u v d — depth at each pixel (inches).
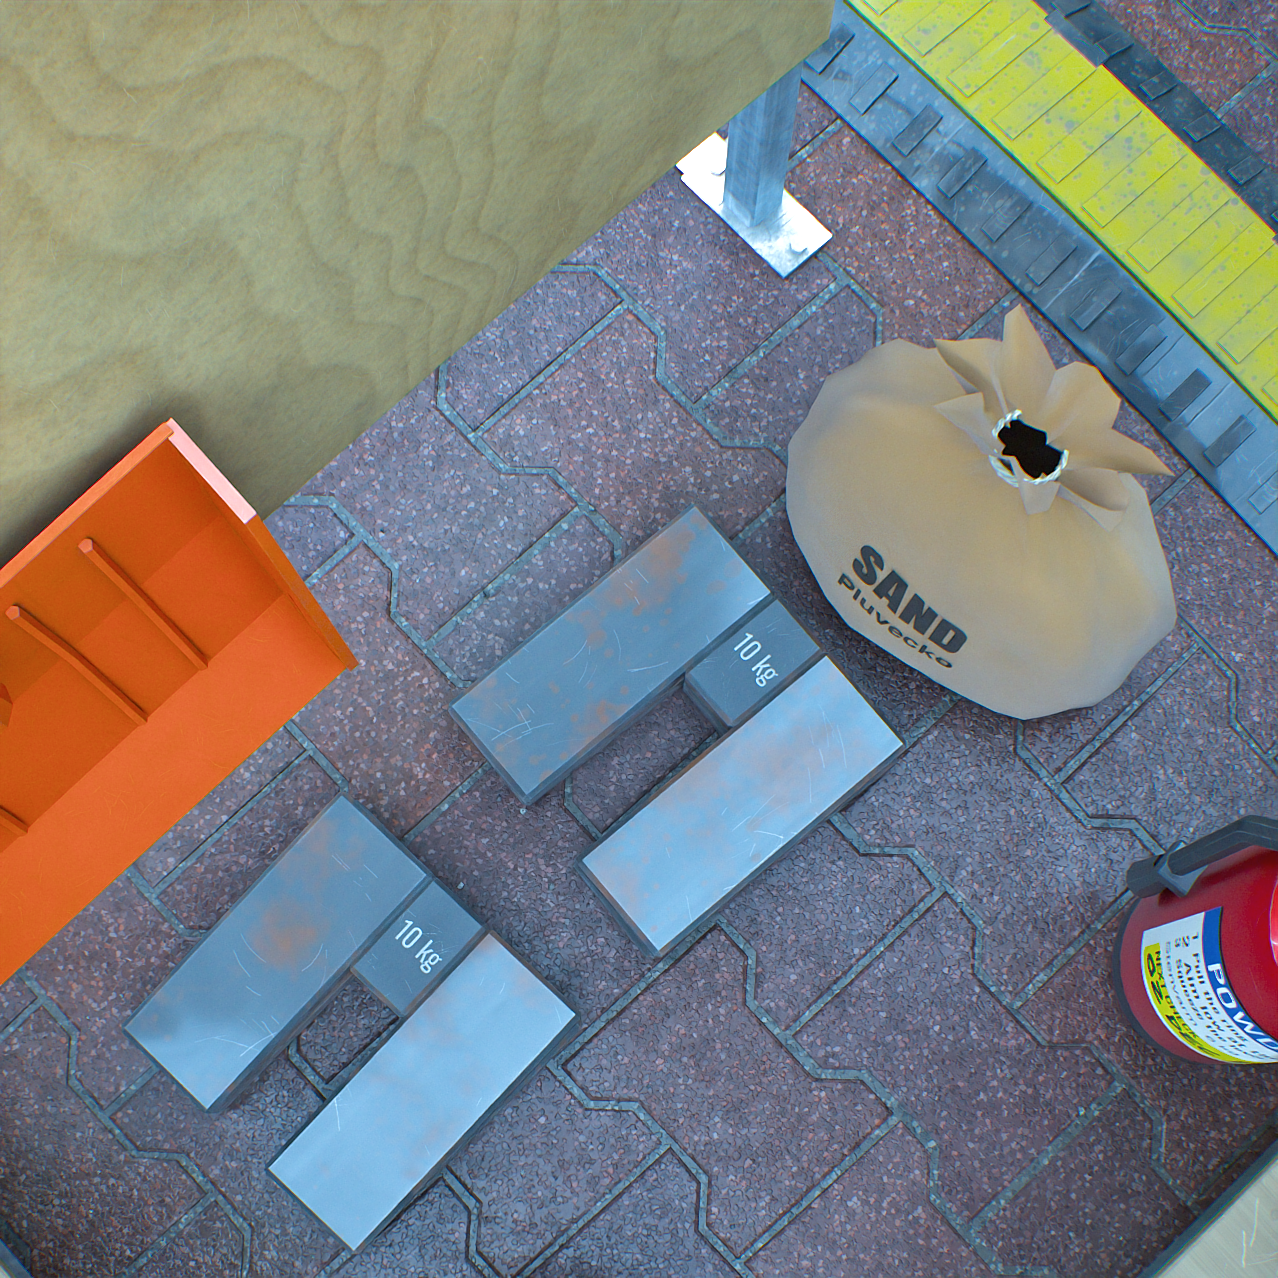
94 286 34.37
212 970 58.46
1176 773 60.43
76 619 43.56
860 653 61.24
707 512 61.85
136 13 28.47
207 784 51.79
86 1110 60.53
